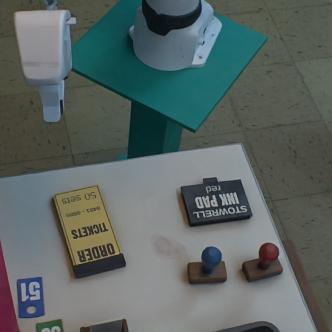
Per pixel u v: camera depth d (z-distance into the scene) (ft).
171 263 3.422
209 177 3.767
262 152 7.810
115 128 7.835
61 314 3.207
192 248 3.485
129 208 3.598
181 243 3.497
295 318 3.300
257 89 8.409
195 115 4.569
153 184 3.706
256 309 3.310
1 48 8.450
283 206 7.380
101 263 3.342
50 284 3.295
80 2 9.097
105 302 3.264
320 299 6.742
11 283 3.280
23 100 7.969
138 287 3.326
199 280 3.328
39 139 7.642
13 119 7.784
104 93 8.147
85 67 4.749
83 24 8.843
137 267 3.392
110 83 4.678
